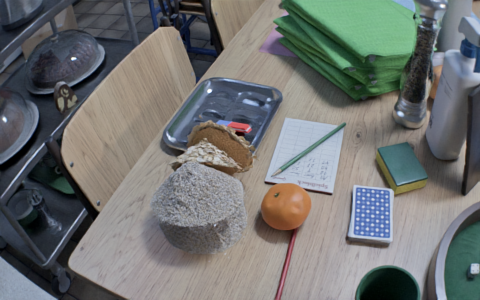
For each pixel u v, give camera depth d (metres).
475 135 0.519
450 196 0.572
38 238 1.219
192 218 0.503
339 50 0.723
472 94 0.484
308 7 0.768
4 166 1.016
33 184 1.395
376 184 0.605
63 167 0.652
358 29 0.719
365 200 0.570
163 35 0.875
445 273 0.474
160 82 0.892
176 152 0.688
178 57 0.929
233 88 0.790
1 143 1.028
